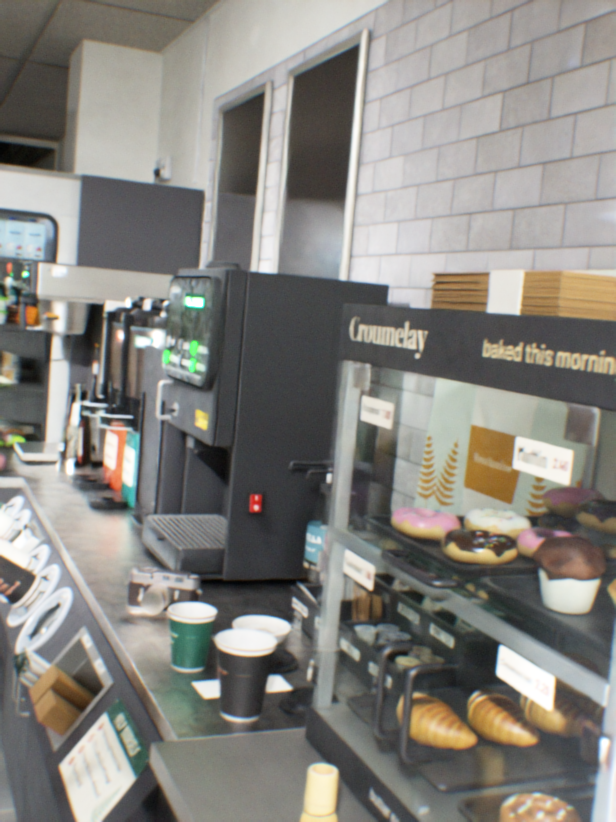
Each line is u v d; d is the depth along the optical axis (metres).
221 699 1.422
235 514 2.061
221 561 2.080
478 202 1.936
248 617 1.785
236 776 1.243
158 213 3.675
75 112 4.477
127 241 3.644
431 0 2.149
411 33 2.230
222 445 2.032
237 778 1.238
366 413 1.233
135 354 2.719
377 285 2.121
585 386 0.843
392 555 1.084
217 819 1.136
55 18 4.050
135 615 1.834
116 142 4.457
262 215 3.104
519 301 1.103
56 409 3.669
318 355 2.088
